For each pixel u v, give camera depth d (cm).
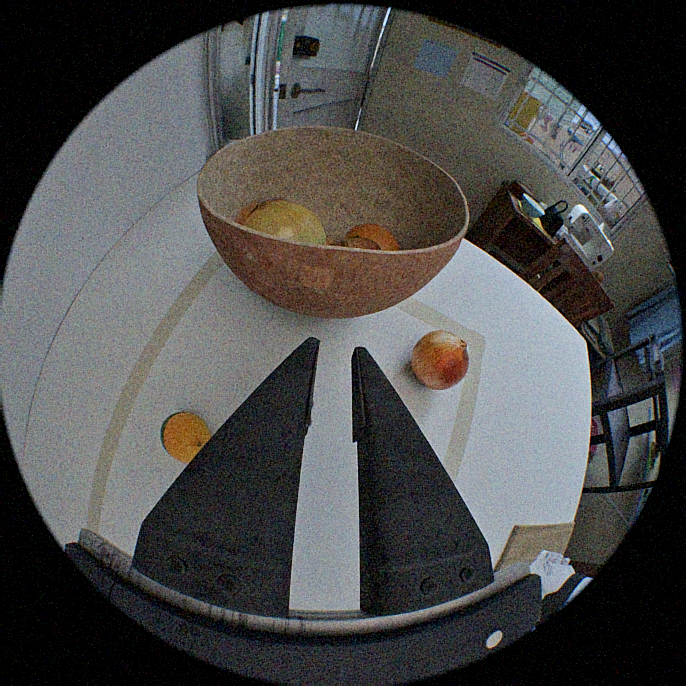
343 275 14.4
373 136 22.9
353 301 17.5
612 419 54.2
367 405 7.4
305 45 21.8
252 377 27.3
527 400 32.8
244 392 26.4
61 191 10.3
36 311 14.6
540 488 26.7
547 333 40.7
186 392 25.0
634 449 55.6
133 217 32.2
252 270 15.4
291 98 41.6
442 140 90.2
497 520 24.1
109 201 23.3
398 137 100.3
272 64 17.7
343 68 46.8
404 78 60.9
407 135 96.8
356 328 32.0
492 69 31.4
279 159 24.6
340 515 22.8
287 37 18.0
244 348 28.4
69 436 16.9
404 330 33.2
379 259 13.5
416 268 15.2
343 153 26.3
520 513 24.7
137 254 30.8
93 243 24.7
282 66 28.7
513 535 22.3
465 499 25.2
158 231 33.4
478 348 34.5
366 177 29.2
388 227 31.8
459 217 19.7
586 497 85.1
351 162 27.6
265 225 15.1
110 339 24.6
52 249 14.5
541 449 29.7
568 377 37.6
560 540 20.7
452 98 62.0
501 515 24.4
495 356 34.7
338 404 27.9
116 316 26.1
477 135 76.2
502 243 128.5
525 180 82.8
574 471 28.8
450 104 66.2
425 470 5.5
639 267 53.4
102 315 25.5
